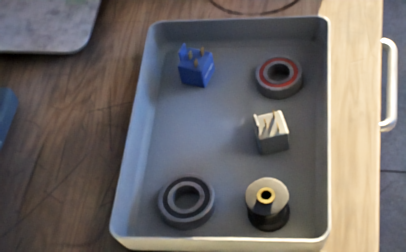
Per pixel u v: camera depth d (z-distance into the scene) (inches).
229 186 27.05
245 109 29.07
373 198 26.13
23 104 31.05
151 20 32.98
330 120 28.38
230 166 27.57
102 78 31.31
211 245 24.89
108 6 33.90
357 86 29.17
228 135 28.43
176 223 25.93
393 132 68.34
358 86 29.17
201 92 29.90
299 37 30.64
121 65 31.61
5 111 29.63
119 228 25.89
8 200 28.25
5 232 27.42
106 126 29.73
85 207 27.57
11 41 32.14
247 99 29.35
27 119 30.53
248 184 26.99
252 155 27.72
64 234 27.01
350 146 27.55
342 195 26.36
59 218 27.45
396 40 74.86
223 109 29.22
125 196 26.64
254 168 27.37
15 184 28.65
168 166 27.96
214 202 26.28
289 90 28.80
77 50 31.39
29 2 33.48
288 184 26.76
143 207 27.03
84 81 31.35
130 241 25.10
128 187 26.98
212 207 26.13
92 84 31.19
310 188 26.53
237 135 28.37
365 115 28.29
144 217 26.77
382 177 65.68
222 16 32.51
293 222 25.81
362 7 31.65
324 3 32.11
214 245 24.87
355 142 27.62
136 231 26.47
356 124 28.10
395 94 31.94
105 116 30.05
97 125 29.83
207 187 26.51
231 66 30.50
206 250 25.39
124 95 30.58
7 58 32.79
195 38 31.31
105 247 26.45
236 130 28.52
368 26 30.96
